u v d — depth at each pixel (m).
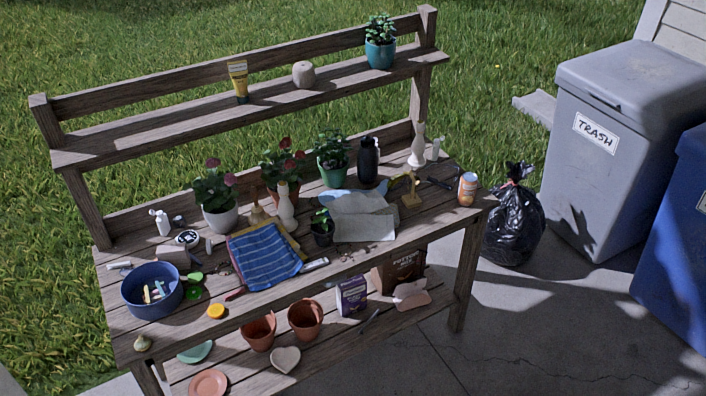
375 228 1.820
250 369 2.070
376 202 1.900
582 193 2.649
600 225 2.621
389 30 1.721
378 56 1.775
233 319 1.551
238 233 1.765
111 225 1.766
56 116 1.471
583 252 2.815
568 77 2.411
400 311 2.281
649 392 2.254
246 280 1.623
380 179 2.037
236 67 1.586
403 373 2.326
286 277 1.659
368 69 1.826
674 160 2.393
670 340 2.450
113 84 1.508
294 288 1.628
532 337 2.466
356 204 1.901
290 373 2.056
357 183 2.018
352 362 2.368
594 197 2.584
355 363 2.364
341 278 1.729
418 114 2.141
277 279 1.652
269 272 1.664
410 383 2.289
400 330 2.213
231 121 1.594
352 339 2.174
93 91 1.482
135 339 1.489
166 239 1.792
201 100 1.669
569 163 2.651
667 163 2.372
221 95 1.693
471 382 2.292
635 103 2.167
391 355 2.395
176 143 1.710
